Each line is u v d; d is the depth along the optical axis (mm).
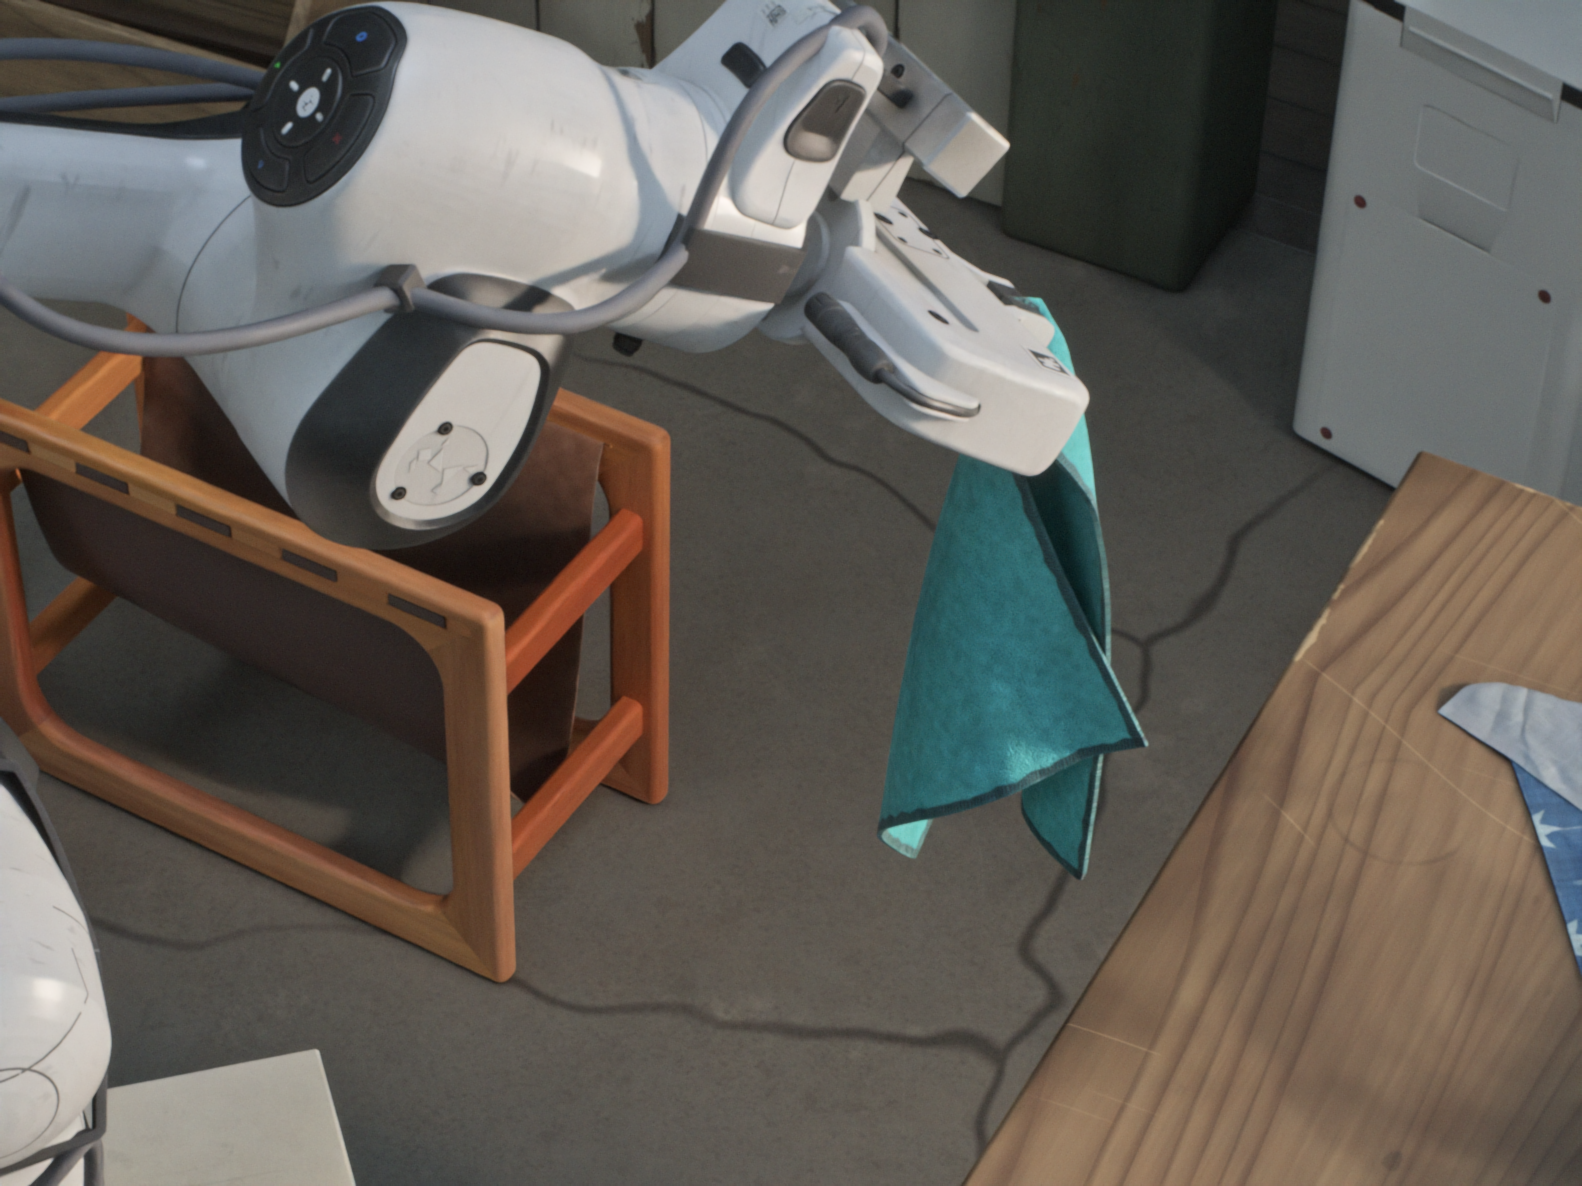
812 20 1280
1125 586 3135
